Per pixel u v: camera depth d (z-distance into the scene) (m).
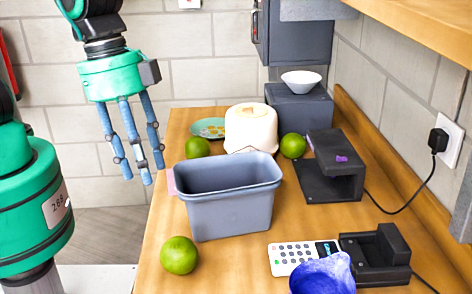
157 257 0.799
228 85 2.120
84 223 2.311
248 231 0.846
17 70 2.009
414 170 0.936
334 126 1.305
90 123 2.171
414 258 0.781
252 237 0.844
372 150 1.131
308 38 1.505
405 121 0.968
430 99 0.853
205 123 1.320
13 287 1.195
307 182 1.004
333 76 1.539
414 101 0.919
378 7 0.428
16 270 1.067
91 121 2.166
